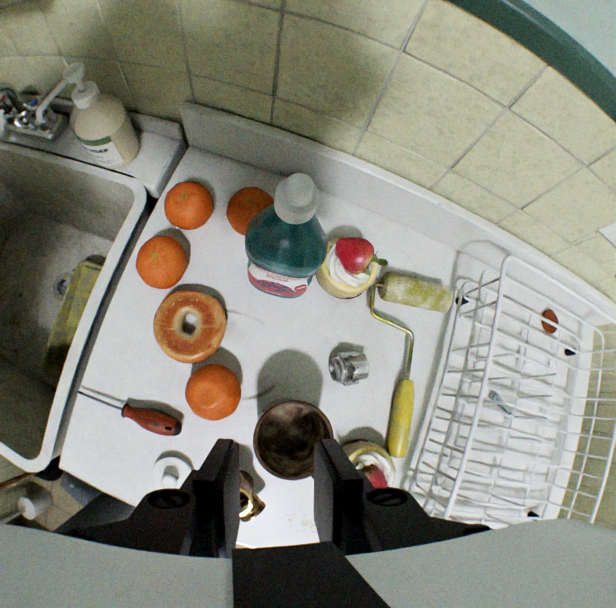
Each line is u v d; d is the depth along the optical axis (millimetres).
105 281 374
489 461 414
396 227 455
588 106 185
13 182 509
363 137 342
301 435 376
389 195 402
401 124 304
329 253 382
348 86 279
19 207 640
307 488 370
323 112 324
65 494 993
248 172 433
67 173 411
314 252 267
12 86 290
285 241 246
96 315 381
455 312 446
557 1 124
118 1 211
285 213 208
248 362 387
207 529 59
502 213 372
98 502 723
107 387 351
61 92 369
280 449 368
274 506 359
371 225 449
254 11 219
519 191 322
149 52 283
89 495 1005
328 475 78
